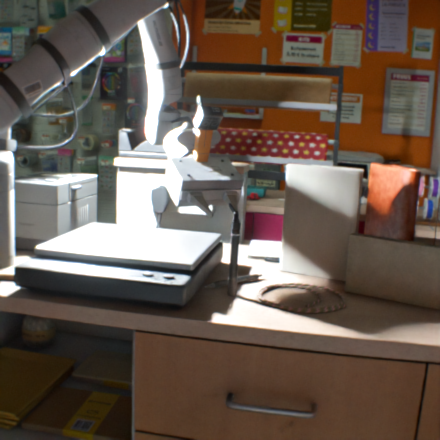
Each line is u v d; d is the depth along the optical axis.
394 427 0.823
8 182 1.004
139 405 0.896
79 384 1.240
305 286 1.056
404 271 0.966
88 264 0.960
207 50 4.246
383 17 3.971
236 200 1.042
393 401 0.817
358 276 1.012
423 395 0.809
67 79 1.026
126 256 0.960
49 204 1.171
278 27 4.121
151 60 1.162
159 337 0.870
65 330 1.540
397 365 0.808
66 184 1.199
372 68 4.045
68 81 1.036
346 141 4.165
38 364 1.262
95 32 1.013
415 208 1.066
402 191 1.077
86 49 1.014
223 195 1.060
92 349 1.433
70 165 3.972
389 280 0.983
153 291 0.886
